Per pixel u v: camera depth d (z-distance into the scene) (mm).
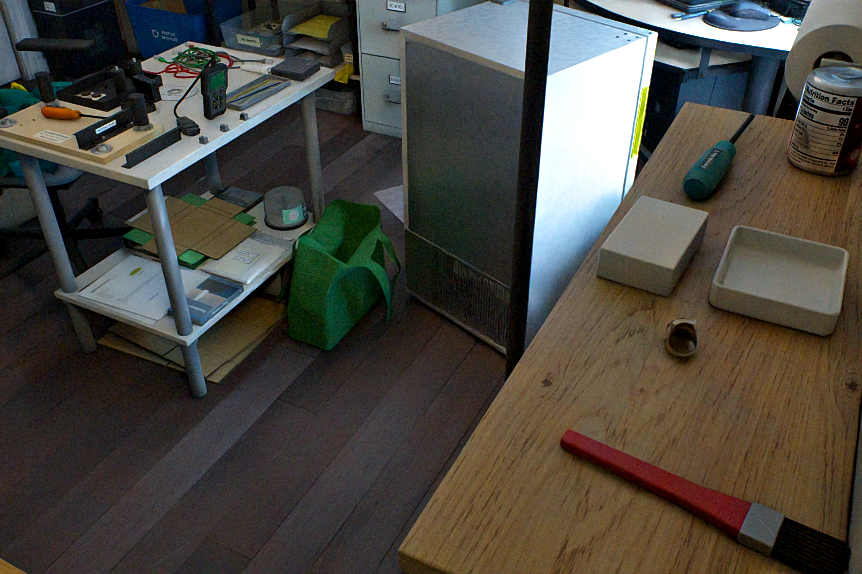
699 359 568
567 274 2240
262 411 2136
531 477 480
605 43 1963
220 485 1932
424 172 2228
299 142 3480
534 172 663
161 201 1832
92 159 1790
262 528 1828
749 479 479
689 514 458
